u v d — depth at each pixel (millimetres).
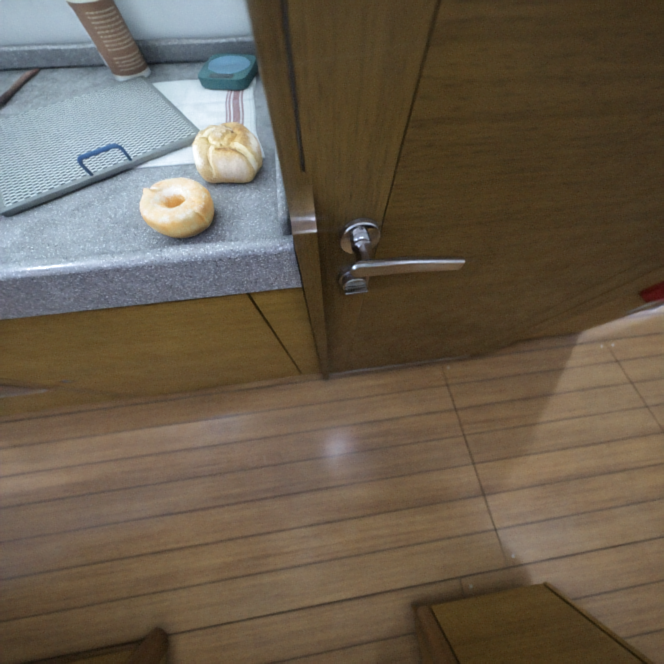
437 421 1057
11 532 882
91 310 357
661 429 1051
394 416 1065
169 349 548
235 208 326
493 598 748
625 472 980
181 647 763
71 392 789
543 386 1127
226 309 410
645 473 979
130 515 906
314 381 1128
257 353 669
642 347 1216
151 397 1091
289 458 991
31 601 805
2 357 466
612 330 1255
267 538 880
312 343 653
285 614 797
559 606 688
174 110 414
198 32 491
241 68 468
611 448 1017
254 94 461
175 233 282
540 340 1227
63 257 261
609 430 1048
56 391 752
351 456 996
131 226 310
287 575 838
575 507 928
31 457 985
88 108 417
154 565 846
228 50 510
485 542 881
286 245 272
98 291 295
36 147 367
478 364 1170
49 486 943
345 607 805
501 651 590
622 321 1279
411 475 969
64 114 408
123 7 451
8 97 443
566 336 1238
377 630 783
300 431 1035
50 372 582
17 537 876
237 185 347
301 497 935
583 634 602
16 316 321
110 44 430
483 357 1187
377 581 833
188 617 792
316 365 916
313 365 908
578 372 1157
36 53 478
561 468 984
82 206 325
